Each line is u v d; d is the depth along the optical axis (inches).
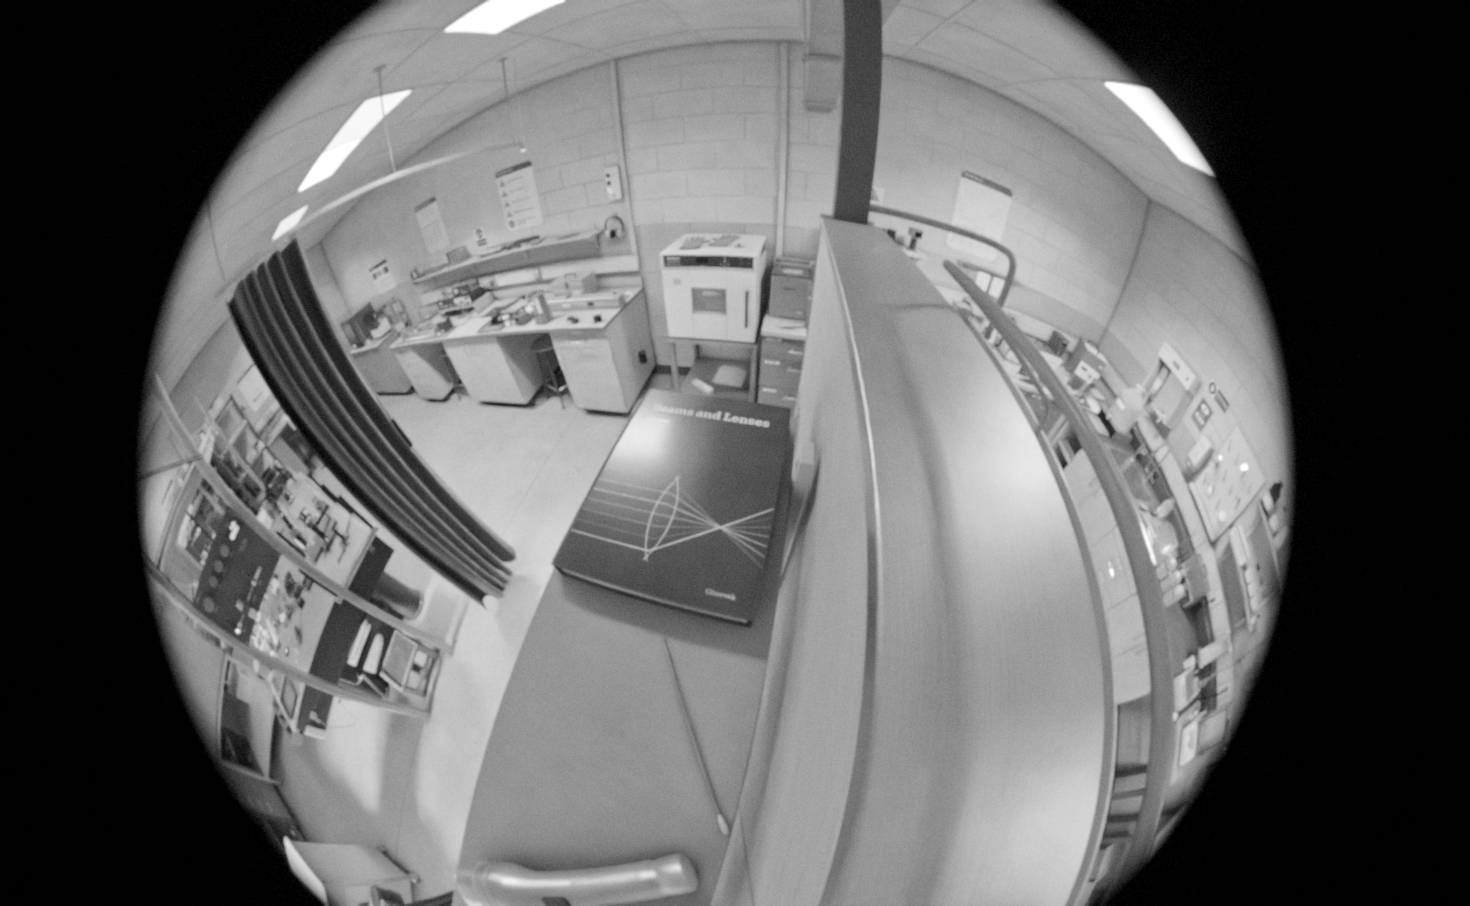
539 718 7.42
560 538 83.77
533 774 6.31
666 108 55.46
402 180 64.66
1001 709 2.43
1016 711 2.36
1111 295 50.58
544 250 93.50
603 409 108.94
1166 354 31.77
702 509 10.82
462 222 83.96
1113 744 3.24
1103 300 53.65
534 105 52.39
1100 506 50.71
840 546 6.24
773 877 3.26
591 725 7.43
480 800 5.41
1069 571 3.31
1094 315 59.10
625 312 92.94
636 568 9.59
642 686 8.21
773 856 3.85
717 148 63.62
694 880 4.19
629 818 5.78
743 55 41.01
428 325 102.67
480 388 112.89
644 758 6.92
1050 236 50.85
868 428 5.27
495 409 120.41
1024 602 3.19
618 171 70.01
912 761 2.32
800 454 10.71
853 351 6.88
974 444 4.98
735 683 8.25
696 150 64.74
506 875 3.34
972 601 3.34
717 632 9.19
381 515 40.84
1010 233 56.88
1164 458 36.47
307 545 40.52
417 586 72.75
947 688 2.75
